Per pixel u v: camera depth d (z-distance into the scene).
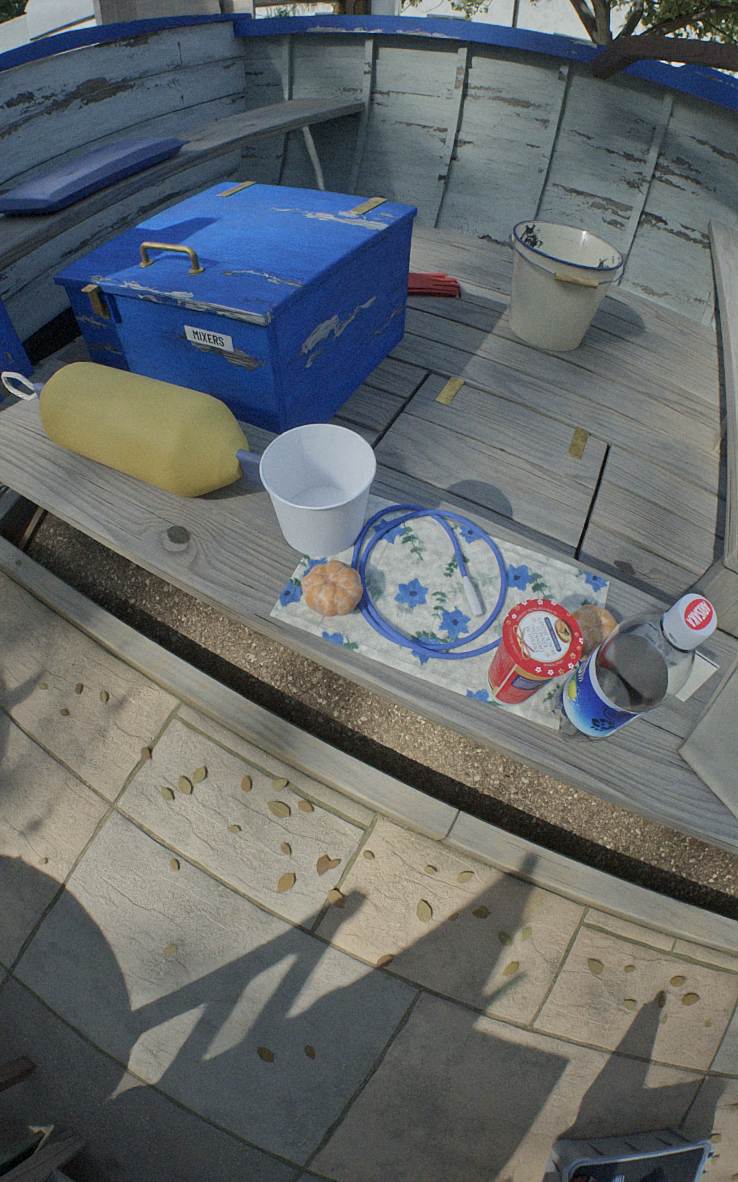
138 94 1.030
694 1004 0.899
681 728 0.478
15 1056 0.797
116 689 1.366
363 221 0.763
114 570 1.520
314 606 0.517
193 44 1.041
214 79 1.206
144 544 0.589
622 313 1.210
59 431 0.586
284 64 1.214
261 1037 0.914
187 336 0.702
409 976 1.005
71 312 1.317
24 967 0.941
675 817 0.431
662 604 0.555
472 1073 0.864
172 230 0.766
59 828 1.153
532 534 0.809
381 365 1.026
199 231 0.754
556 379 1.025
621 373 1.053
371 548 0.579
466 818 1.115
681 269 1.217
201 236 0.741
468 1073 0.864
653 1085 0.790
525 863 1.056
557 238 1.010
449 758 1.261
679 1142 0.615
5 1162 0.464
